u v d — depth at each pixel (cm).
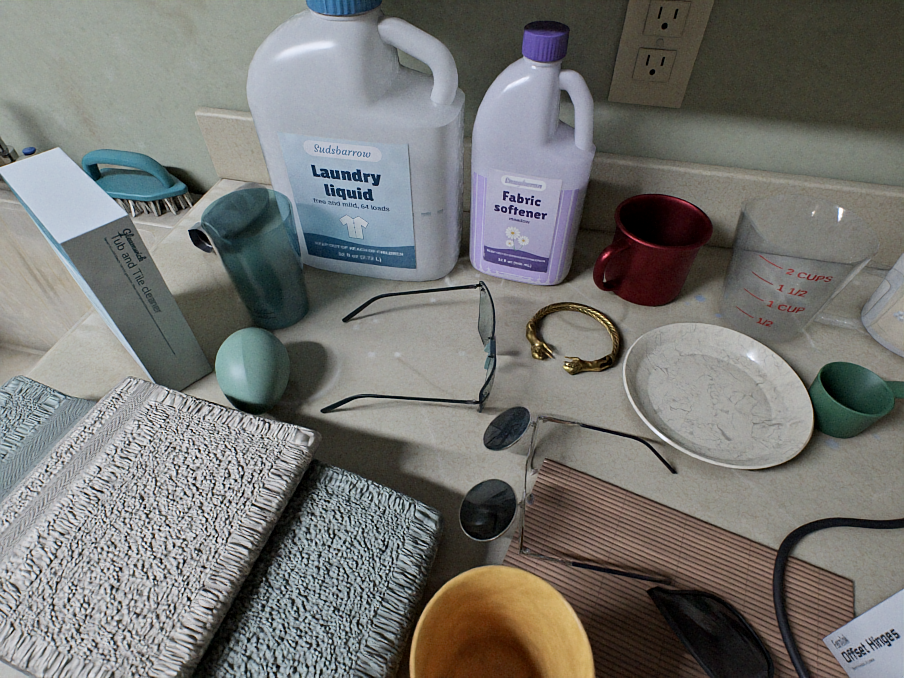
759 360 47.1
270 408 43.4
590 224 61.7
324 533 32.1
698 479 41.1
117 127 70.6
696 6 45.5
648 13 46.5
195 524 30.5
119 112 68.8
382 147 44.9
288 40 41.7
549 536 37.9
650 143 55.3
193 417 35.4
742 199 55.2
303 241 55.1
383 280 56.7
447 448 43.0
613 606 34.8
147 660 26.0
